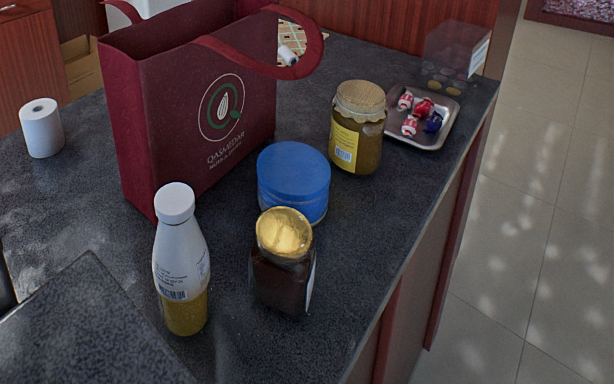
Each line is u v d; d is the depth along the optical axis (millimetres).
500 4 813
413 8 925
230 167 627
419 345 1005
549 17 2976
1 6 1726
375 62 913
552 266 1353
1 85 1802
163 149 508
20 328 238
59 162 669
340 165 612
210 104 557
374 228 529
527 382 1074
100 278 264
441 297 985
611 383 1064
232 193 593
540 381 1075
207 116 557
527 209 1559
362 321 428
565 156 1798
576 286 1291
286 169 550
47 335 234
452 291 1295
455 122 713
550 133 1936
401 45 971
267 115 670
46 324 240
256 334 422
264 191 540
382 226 531
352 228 530
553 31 2890
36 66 1901
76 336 233
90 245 526
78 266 272
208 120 560
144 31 562
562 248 1408
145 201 549
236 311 444
